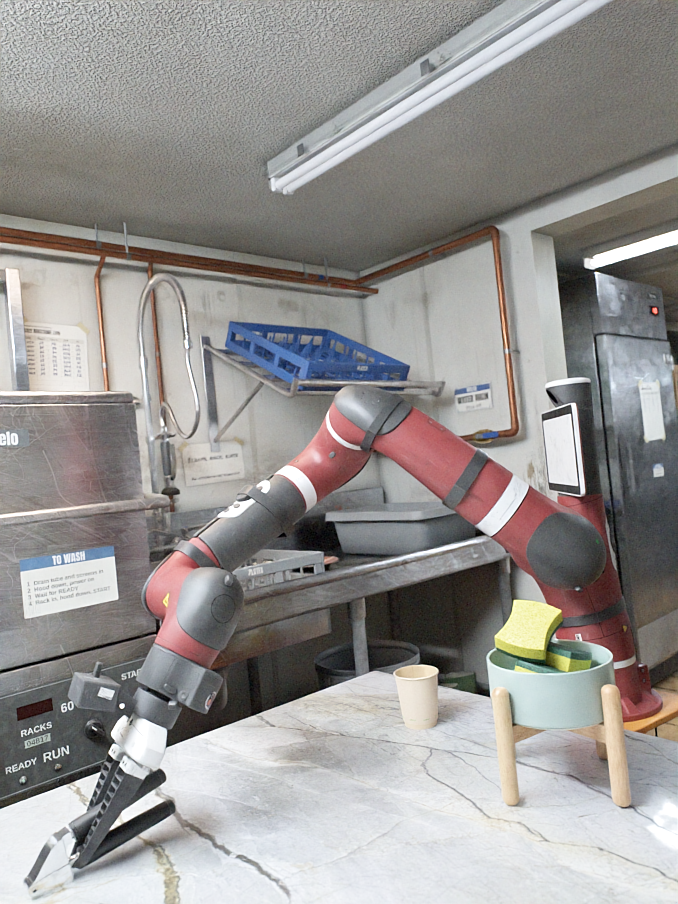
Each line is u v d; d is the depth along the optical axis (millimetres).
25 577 1402
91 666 1477
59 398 1478
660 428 3394
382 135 1707
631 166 2224
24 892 808
